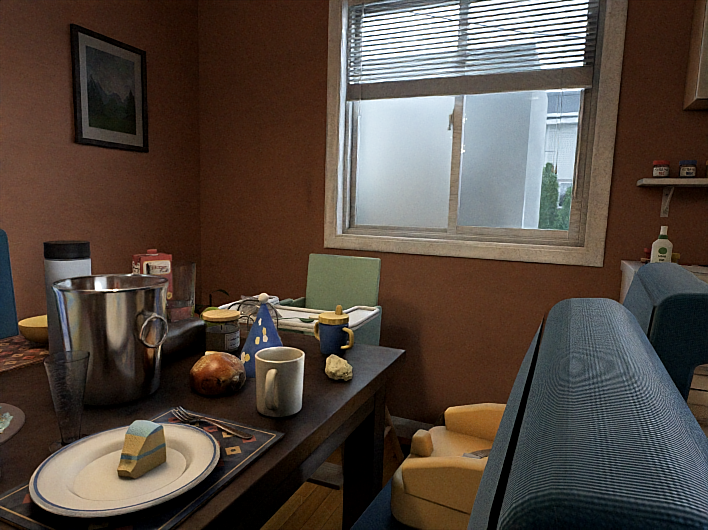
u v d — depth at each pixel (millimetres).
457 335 2110
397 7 2080
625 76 1753
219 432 697
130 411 769
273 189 2419
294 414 776
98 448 617
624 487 168
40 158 1806
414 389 2220
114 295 747
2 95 1669
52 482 536
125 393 790
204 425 718
